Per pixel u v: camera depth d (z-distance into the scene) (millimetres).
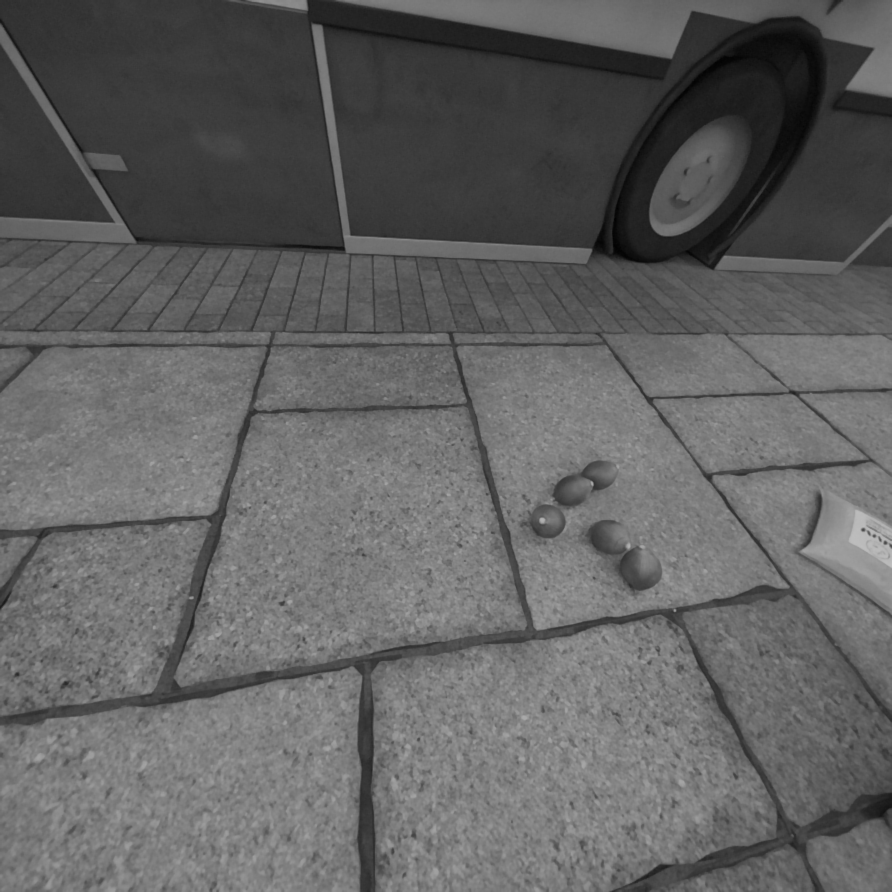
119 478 651
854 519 711
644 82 1103
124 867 363
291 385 865
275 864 375
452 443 795
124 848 371
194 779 409
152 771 410
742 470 836
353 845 389
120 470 662
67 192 1112
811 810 449
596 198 1365
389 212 1297
